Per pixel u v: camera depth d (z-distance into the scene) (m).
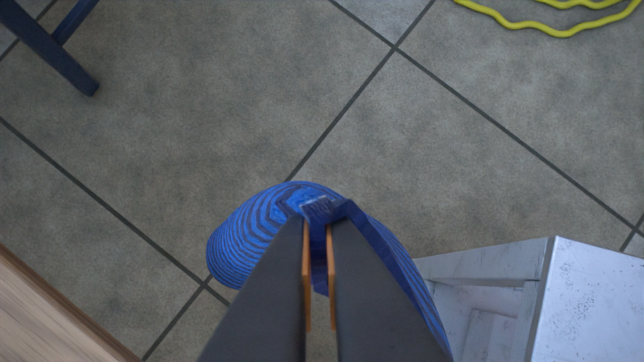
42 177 1.053
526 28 1.148
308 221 0.137
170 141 1.075
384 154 1.090
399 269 0.164
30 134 1.065
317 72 1.111
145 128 1.077
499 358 0.724
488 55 1.134
